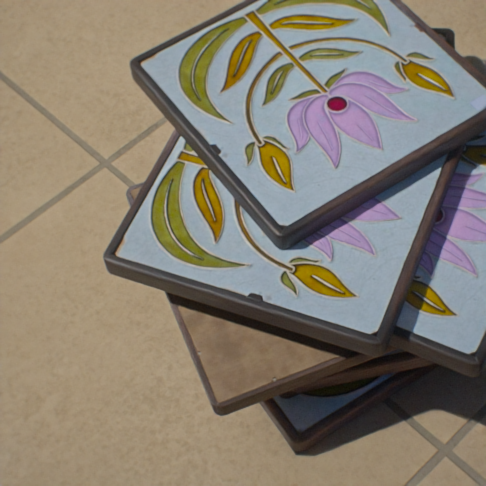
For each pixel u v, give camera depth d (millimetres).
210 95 650
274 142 628
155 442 656
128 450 654
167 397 672
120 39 839
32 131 791
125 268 601
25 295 715
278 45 671
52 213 751
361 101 644
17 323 704
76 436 660
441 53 663
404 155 621
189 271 598
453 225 625
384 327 574
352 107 641
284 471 643
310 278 593
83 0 863
